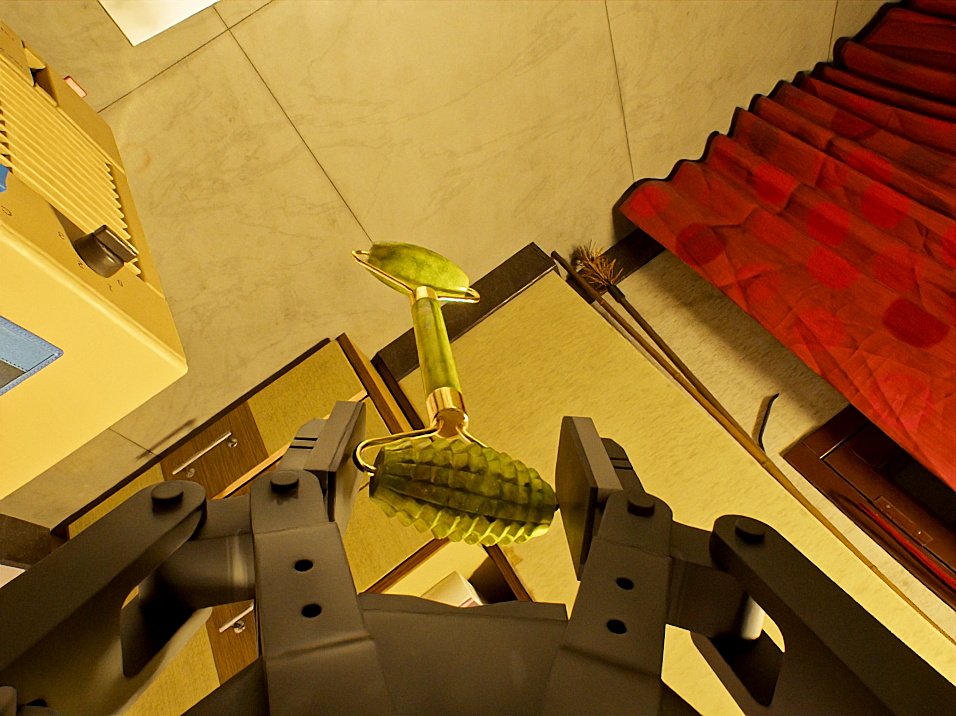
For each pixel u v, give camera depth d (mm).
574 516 139
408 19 1000
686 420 1111
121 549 95
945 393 1044
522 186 1334
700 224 1379
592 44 1206
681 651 923
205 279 1095
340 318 1301
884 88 1456
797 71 1565
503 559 1100
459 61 1087
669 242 1394
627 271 1556
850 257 1298
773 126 1451
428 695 76
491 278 1428
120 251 481
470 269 1406
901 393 1066
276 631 76
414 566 992
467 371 1320
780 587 100
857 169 1355
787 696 96
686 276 1508
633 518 115
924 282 1191
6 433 469
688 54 1347
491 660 82
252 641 1010
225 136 967
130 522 101
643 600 87
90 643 87
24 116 578
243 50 907
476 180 1261
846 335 1146
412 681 78
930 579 1036
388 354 1400
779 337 1205
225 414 1304
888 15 1547
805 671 93
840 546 933
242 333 1202
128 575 92
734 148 1487
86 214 554
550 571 1043
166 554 100
